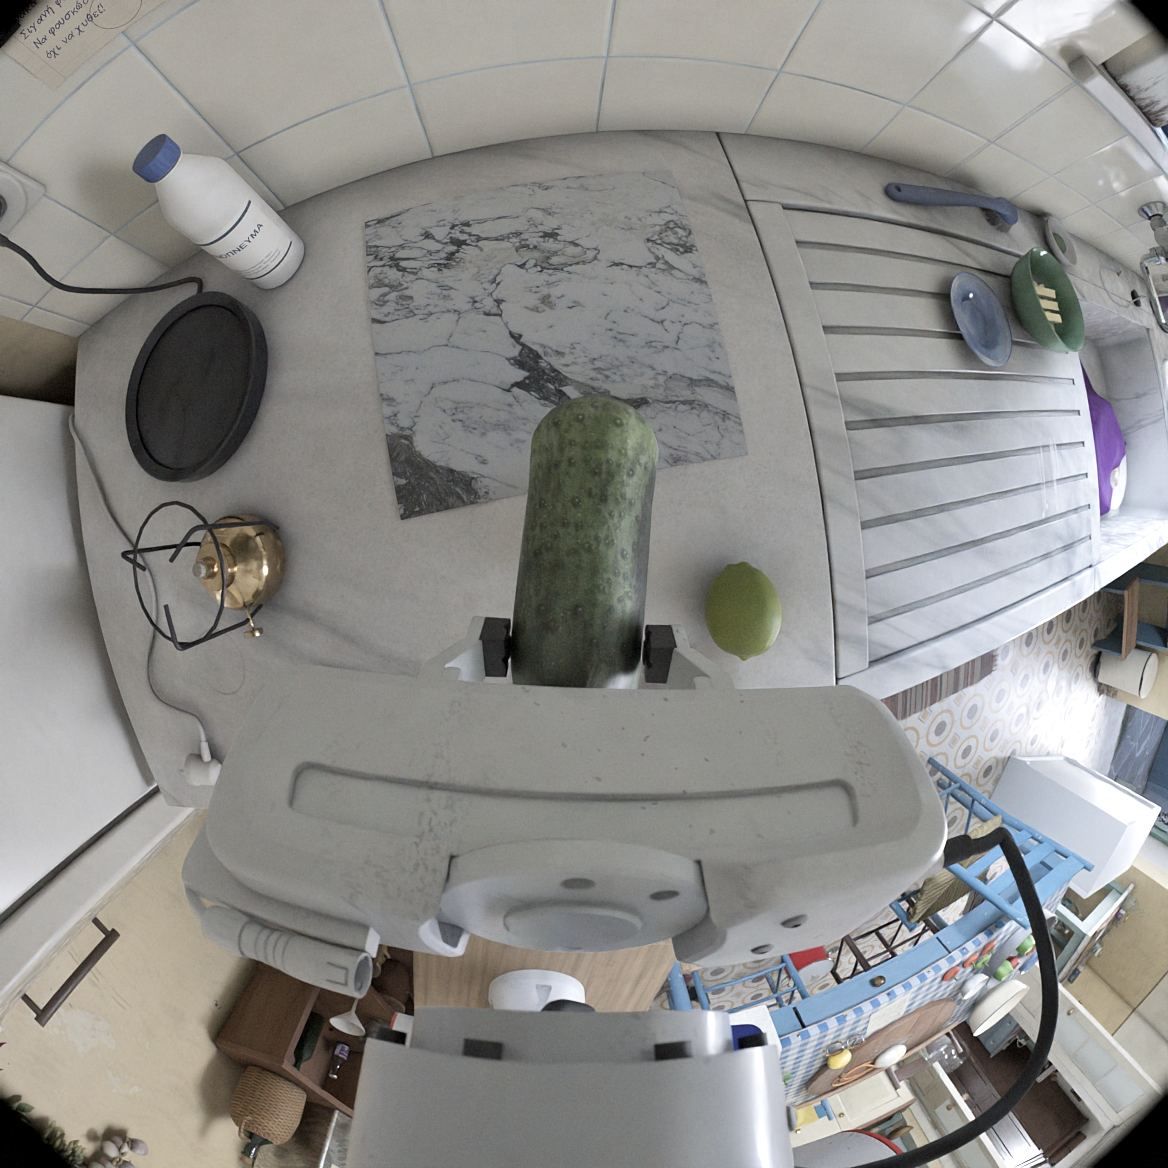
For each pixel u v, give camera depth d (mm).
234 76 126
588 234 321
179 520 328
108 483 316
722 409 345
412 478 338
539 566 172
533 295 326
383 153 275
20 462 241
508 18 159
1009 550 389
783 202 326
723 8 152
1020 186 279
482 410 335
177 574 334
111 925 480
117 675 341
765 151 315
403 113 234
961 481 374
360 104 208
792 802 99
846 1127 837
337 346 322
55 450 296
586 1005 82
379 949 1051
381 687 125
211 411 304
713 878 79
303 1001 781
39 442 268
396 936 77
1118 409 522
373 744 107
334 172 276
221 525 249
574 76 229
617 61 215
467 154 303
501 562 352
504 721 118
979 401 365
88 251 190
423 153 291
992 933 649
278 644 349
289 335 317
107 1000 328
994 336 347
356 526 341
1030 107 142
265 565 308
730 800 100
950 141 250
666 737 116
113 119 92
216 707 352
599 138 308
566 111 273
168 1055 368
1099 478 520
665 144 311
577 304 328
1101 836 799
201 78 111
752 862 76
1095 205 234
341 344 322
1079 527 396
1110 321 399
